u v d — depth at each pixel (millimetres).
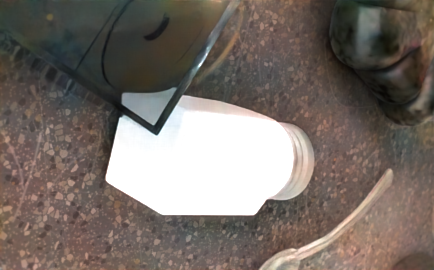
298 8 365
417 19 345
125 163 303
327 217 427
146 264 349
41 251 309
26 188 297
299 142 342
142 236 343
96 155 314
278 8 357
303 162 342
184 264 365
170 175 281
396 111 379
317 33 379
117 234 333
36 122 291
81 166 311
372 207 454
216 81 345
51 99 293
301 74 380
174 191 283
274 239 403
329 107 401
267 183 321
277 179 329
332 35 345
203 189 294
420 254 502
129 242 339
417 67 354
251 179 313
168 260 357
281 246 408
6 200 292
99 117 310
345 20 335
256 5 347
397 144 452
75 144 306
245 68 354
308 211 414
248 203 316
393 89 358
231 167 302
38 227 305
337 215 433
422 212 494
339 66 397
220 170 298
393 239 480
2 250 297
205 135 286
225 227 376
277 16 358
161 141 286
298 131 349
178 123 279
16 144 288
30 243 305
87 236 323
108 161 319
